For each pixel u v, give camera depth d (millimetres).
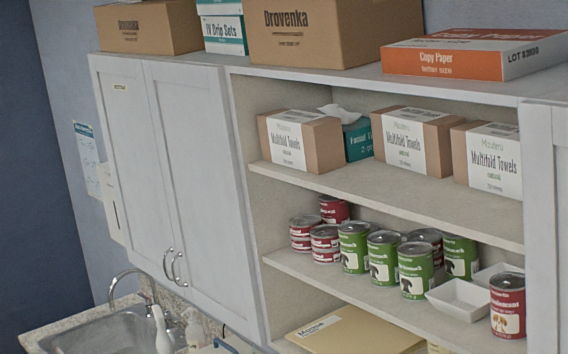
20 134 4187
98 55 2505
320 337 1999
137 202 2587
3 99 4105
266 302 2031
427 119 1630
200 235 2227
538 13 1438
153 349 3401
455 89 1253
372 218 2039
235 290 2130
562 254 1138
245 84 1888
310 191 2053
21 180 4230
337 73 1543
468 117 1652
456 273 1680
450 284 1617
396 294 1678
